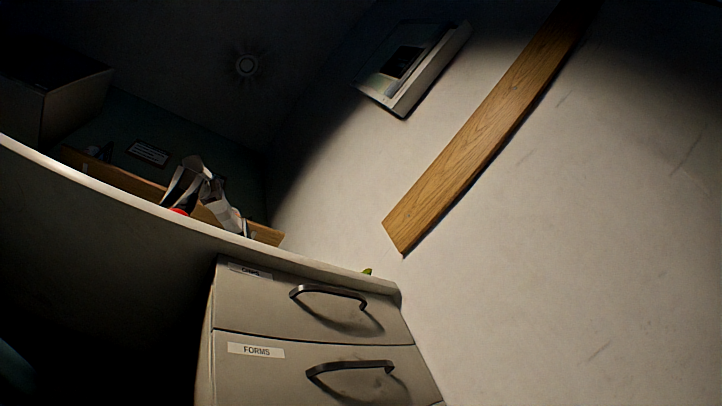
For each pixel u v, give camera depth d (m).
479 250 0.510
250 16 1.552
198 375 0.283
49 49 0.627
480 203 0.545
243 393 0.237
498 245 0.479
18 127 0.491
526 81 0.503
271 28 1.664
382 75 0.973
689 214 0.185
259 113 2.069
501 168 0.527
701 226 0.162
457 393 0.417
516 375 0.350
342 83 1.462
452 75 0.749
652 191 0.252
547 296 0.366
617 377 0.212
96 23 1.053
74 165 0.641
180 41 1.474
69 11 0.849
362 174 0.948
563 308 0.335
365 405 0.319
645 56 0.261
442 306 0.529
